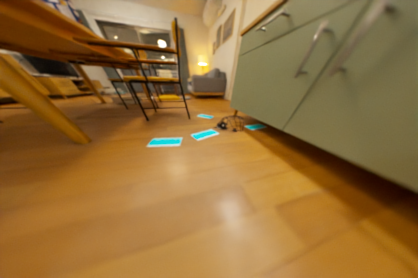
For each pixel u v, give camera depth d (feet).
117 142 1.791
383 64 0.721
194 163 1.352
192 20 8.357
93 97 7.194
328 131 1.062
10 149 1.544
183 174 1.182
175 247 0.651
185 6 7.312
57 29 1.586
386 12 0.677
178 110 4.111
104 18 7.259
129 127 2.414
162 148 1.652
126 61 3.077
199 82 6.610
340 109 0.955
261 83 1.829
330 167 1.337
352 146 0.921
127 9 7.243
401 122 0.694
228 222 0.776
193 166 1.302
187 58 9.619
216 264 0.593
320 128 1.121
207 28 8.887
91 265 0.580
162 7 7.457
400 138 0.706
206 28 8.872
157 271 0.566
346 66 0.880
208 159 1.431
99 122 2.677
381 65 0.729
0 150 1.517
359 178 1.183
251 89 2.115
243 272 0.569
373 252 0.649
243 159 1.446
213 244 0.667
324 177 1.185
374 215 0.840
